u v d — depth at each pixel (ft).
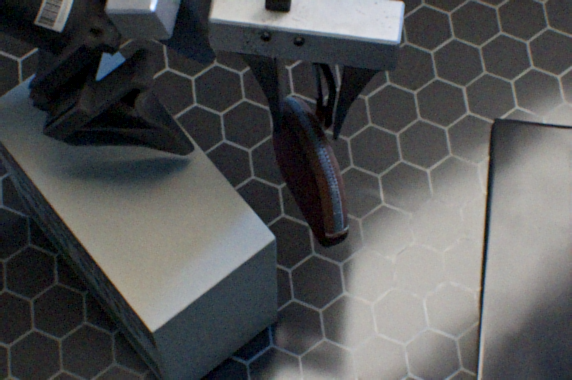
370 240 3.125
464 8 3.345
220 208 2.558
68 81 2.439
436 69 3.284
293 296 3.076
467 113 3.242
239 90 3.264
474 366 3.017
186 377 2.903
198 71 3.282
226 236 2.538
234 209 2.557
